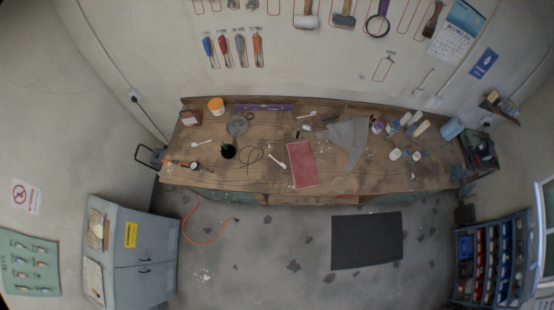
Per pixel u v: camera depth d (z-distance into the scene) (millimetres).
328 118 1181
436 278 1303
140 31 653
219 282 1429
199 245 1594
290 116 1203
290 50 830
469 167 1067
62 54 440
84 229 697
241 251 1592
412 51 710
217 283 1422
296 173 1026
